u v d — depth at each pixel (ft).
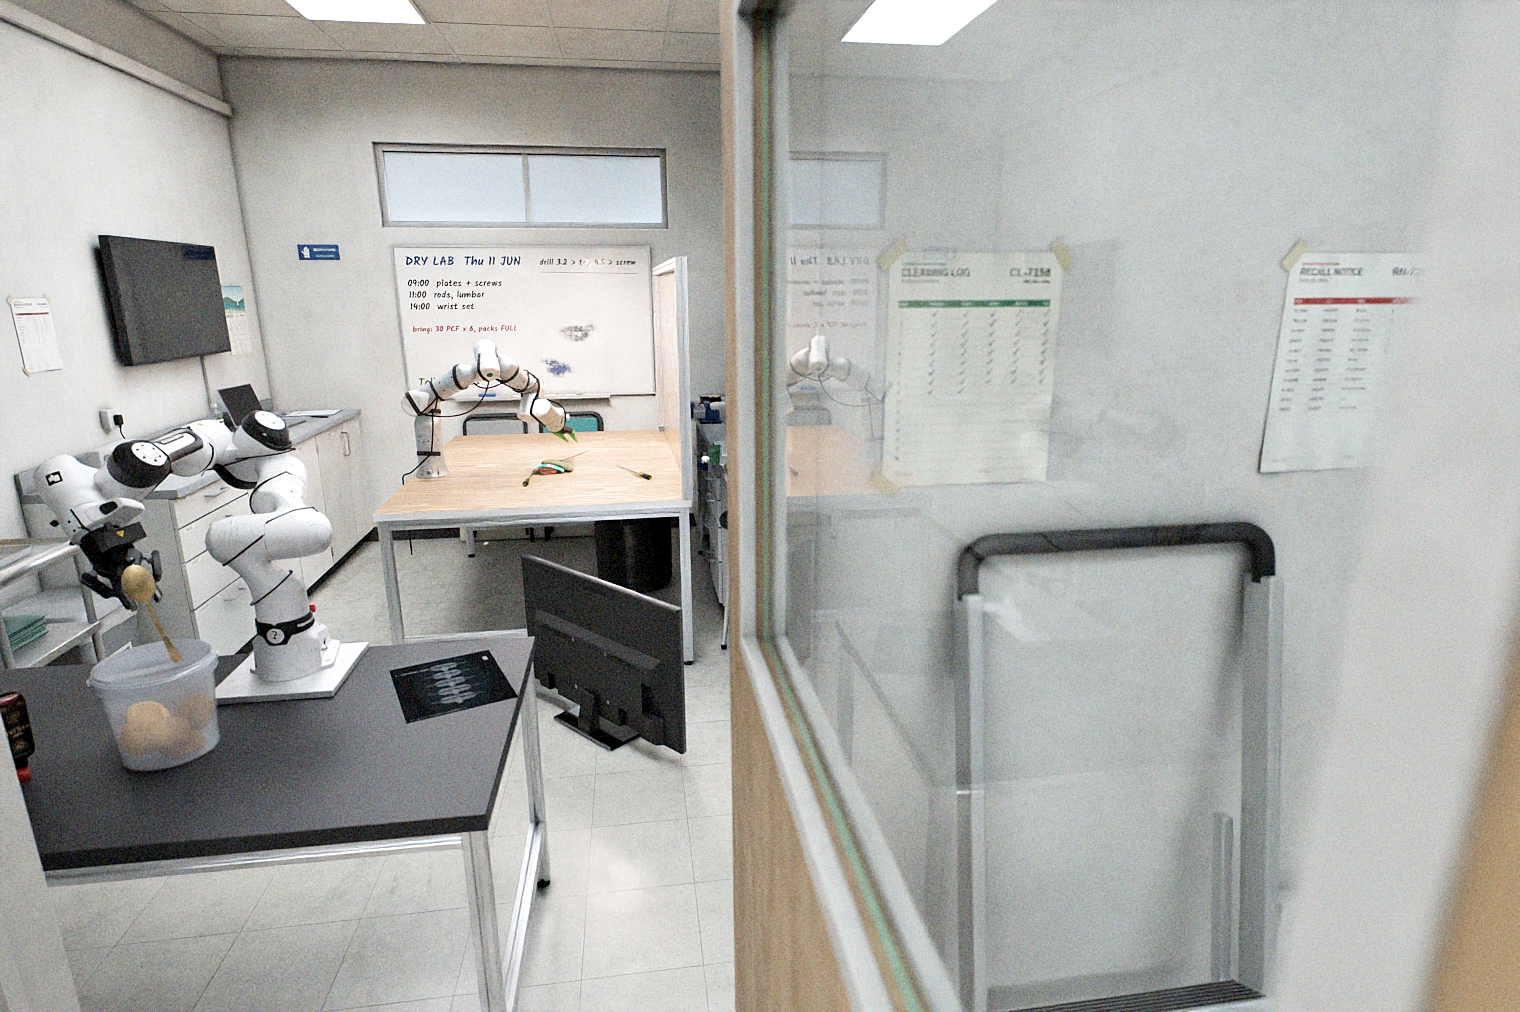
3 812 3.581
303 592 6.403
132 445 5.523
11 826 3.622
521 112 16.850
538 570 10.892
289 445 6.874
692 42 15.147
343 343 17.469
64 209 11.315
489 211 17.537
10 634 8.356
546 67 16.709
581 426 18.375
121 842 4.582
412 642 11.563
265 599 6.219
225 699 6.101
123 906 7.564
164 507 10.529
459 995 6.590
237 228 16.330
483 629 13.724
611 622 10.011
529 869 7.002
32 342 10.585
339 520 16.348
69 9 11.600
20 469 10.297
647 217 18.040
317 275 17.060
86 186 11.799
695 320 18.436
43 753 5.473
